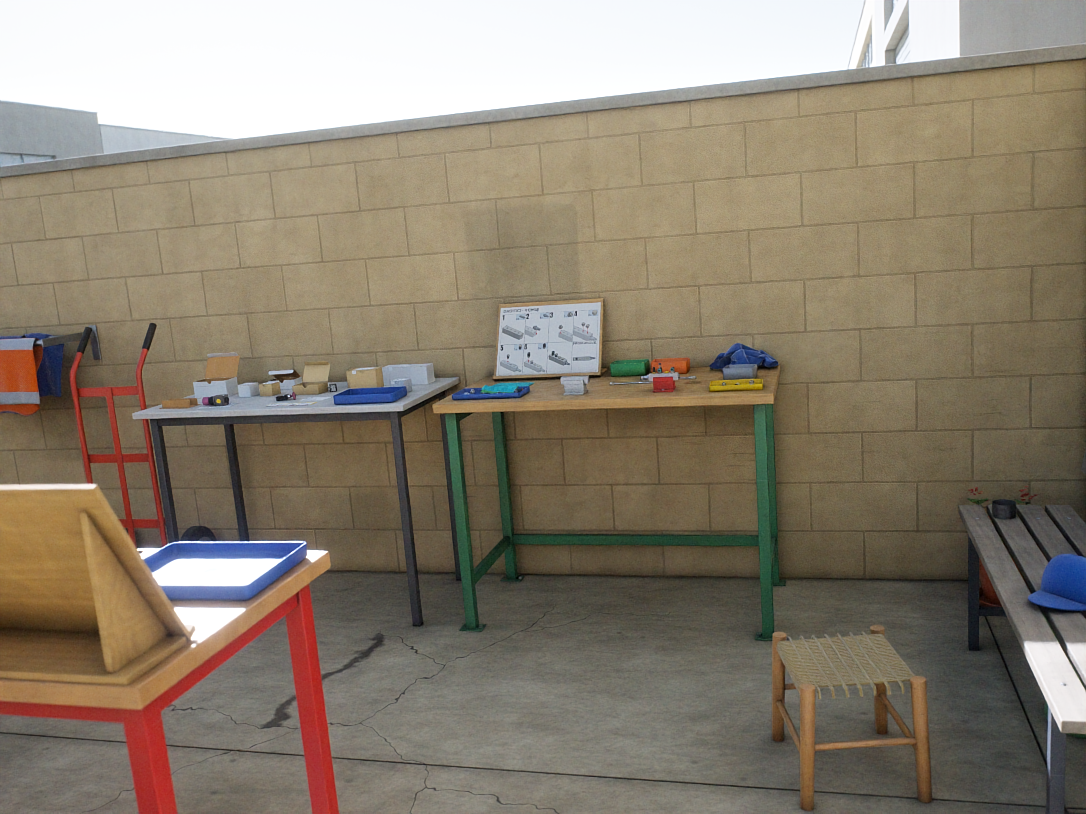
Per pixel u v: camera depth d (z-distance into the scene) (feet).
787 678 10.493
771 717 9.713
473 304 13.687
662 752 9.237
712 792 8.531
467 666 11.408
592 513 13.853
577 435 13.682
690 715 9.881
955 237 11.968
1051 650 7.403
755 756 9.041
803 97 12.089
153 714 4.908
